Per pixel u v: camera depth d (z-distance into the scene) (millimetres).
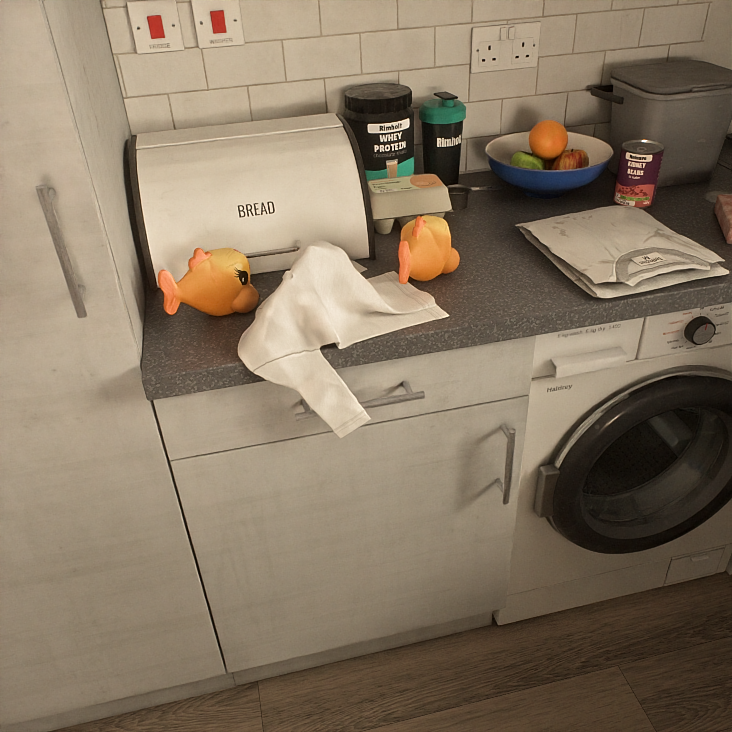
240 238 1148
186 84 1319
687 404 1283
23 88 758
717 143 1398
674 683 1515
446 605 1456
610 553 1490
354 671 1570
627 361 1258
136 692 1378
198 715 1501
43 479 1047
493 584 1454
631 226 1217
